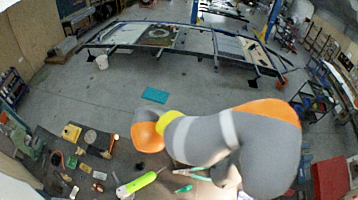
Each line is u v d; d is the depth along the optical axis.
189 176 0.820
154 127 0.425
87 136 0.897
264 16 9.376
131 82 2.583
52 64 2.814
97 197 0.619
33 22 1.836
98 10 4.387
